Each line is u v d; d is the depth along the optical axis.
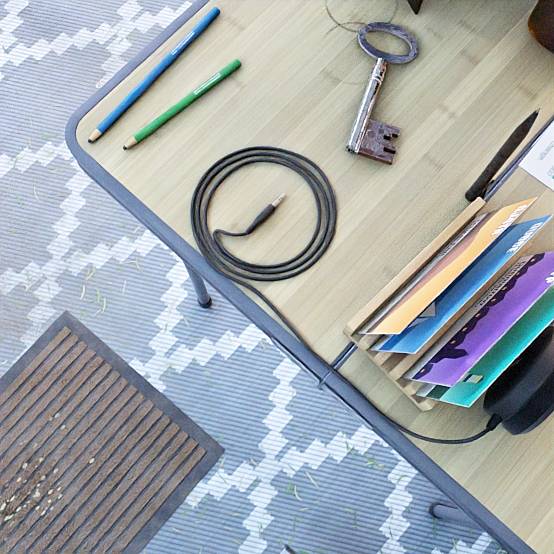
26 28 1.415
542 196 0.595
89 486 1.186
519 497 0.532
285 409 1.227
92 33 1.414
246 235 0.583
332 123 0.610
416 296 0.511
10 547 1.160
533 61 0.628
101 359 1.241
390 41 0.631
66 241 1.300
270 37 0.631
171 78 0.619
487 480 0.535
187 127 0.607
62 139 1.352
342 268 0.577
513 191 0.596
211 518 1.181
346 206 0.590
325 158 0.601
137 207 0.588
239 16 0.636
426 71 0.624
